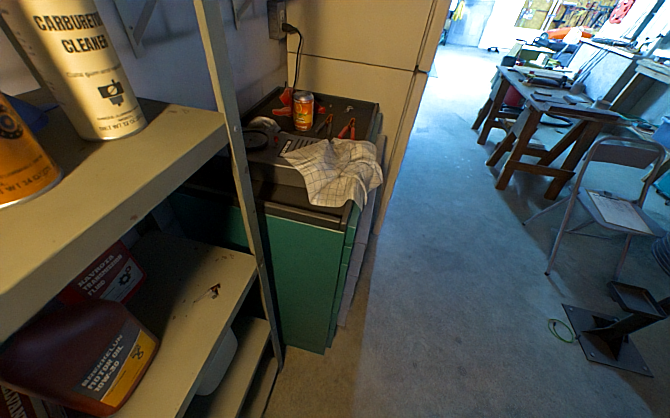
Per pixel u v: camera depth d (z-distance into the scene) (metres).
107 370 0.324
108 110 0.262
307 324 0.889
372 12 0.947
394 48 1.004
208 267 0.545
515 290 1.541
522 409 1.104
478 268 1.638
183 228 0.668
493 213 2.052
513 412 1.093
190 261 0.552
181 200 0.590
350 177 0.661
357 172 0.640
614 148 1.494
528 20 6.944
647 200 2.374
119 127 0.276
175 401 0.378
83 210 0.203
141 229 0.586
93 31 0.230
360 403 1.072
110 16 0.439
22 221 0.190
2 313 0.154
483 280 1.574
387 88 1.105
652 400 1.170
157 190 0.248
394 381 1.141
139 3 0.482
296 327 0.930
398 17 0.938
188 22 0.602
